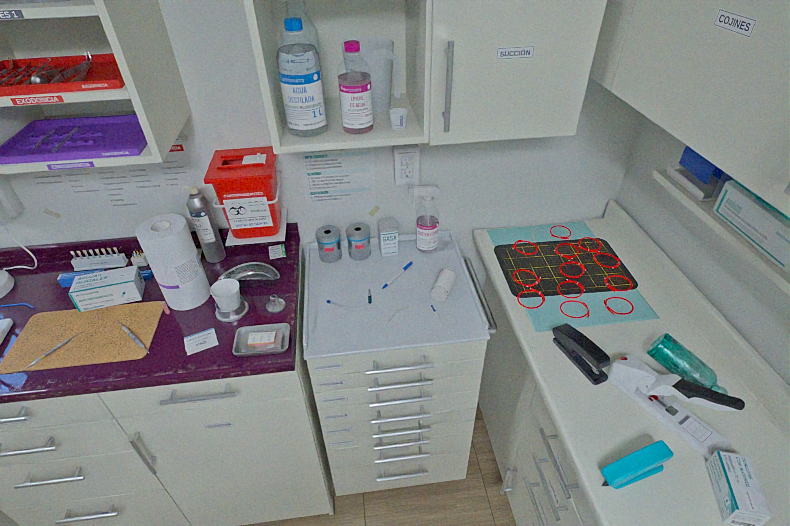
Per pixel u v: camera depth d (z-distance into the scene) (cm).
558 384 104.5
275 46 105.5
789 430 93.6
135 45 88.8
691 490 85.9
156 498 139.9
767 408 98.2
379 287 132.3
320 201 139.5
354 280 134.9
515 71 92.2
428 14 85.4
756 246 85.1
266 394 115.2
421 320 122.0
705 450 89.9
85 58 100.2
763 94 60.7
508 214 151.3
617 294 126.6
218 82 114.9
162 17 104.3
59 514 138.7
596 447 92.7
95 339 111.9
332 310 125.6
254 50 85.6
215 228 129.4
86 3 79.4
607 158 142.6
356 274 136.9
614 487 85.9
